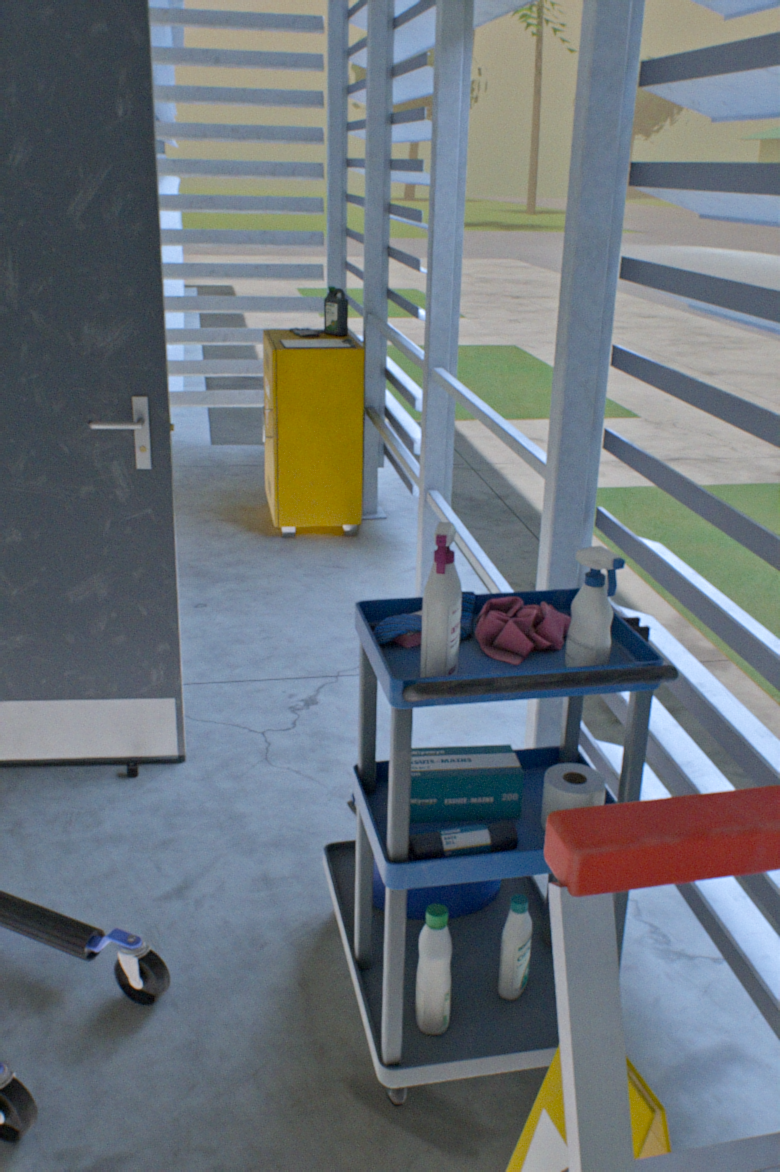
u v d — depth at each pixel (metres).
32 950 2.510
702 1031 2.326
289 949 2.531
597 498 6.085
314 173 6.432
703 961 2.530
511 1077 2.195
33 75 2.602
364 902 2.202
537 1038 2.099
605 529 2.557
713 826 0.799
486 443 7.260
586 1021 0.778
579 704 2.140
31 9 2.554
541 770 2.213
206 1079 2.172
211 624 4.280
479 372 9.690
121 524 3.009
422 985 2.068
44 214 2.712
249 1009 2.352
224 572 4.821
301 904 2.685
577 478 2.574
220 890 2.728
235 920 2.623
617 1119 0.776
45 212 2.710
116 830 2.960
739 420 1.910
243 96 6.232
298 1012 2.347
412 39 4.921
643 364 2.306
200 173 6.317
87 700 3.188
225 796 3.129
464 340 11.481
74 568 3.043
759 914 2.254
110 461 2.944
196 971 2.457
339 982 2.434
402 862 1.845
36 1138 2.037
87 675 3.161
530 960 2.303
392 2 4.829
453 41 3.551
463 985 2.228
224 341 6.676
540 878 2.806
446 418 3.997
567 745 2.169
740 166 1.876
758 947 2.125
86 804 3.075
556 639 1.938
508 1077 2.195
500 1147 2.041
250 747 3.393
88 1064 2.202
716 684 2.371
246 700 3.686
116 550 3.034
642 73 2.260
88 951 2.404
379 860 1.886
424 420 4.001
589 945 0.784
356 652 4.068
